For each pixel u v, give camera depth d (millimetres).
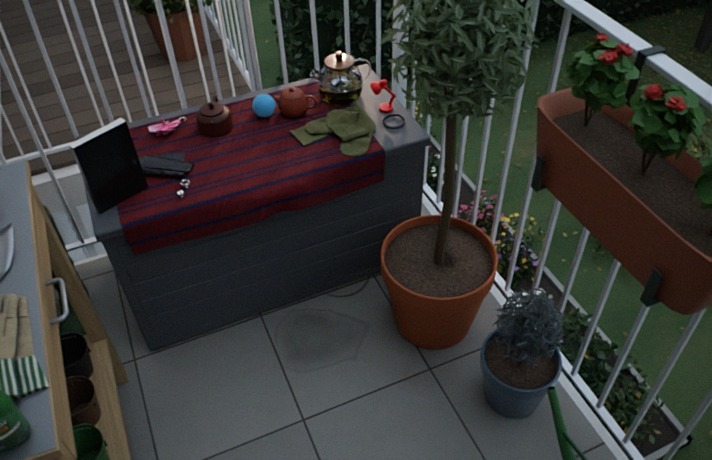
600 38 1114
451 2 1187
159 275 1763
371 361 1922
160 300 1824
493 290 2106
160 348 1974
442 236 1740
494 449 1719
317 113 1912
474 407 1807
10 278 1120
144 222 1604
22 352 1003
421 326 1840
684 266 981
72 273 1550
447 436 1748
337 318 2038
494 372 1700
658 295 1065
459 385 1858
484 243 1882
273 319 2042
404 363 1914
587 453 1703
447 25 1206
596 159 1146
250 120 1895
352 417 1794
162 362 1938
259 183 1690
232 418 1801
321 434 1761
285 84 2030
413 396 1836
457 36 1234
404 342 1967
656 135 1022
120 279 1716
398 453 1717
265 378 1890
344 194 1792
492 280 1765
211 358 1944
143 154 1791
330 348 1958
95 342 1732
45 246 1322
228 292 1917
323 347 1961
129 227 1595
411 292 1718
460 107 1344
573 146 1138
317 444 1741
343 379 1881
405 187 1930
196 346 1976
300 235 1881
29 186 1299
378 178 1826
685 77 1096
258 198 1664
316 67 2079
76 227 2108
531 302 1536
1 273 1123
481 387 1852
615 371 1560
